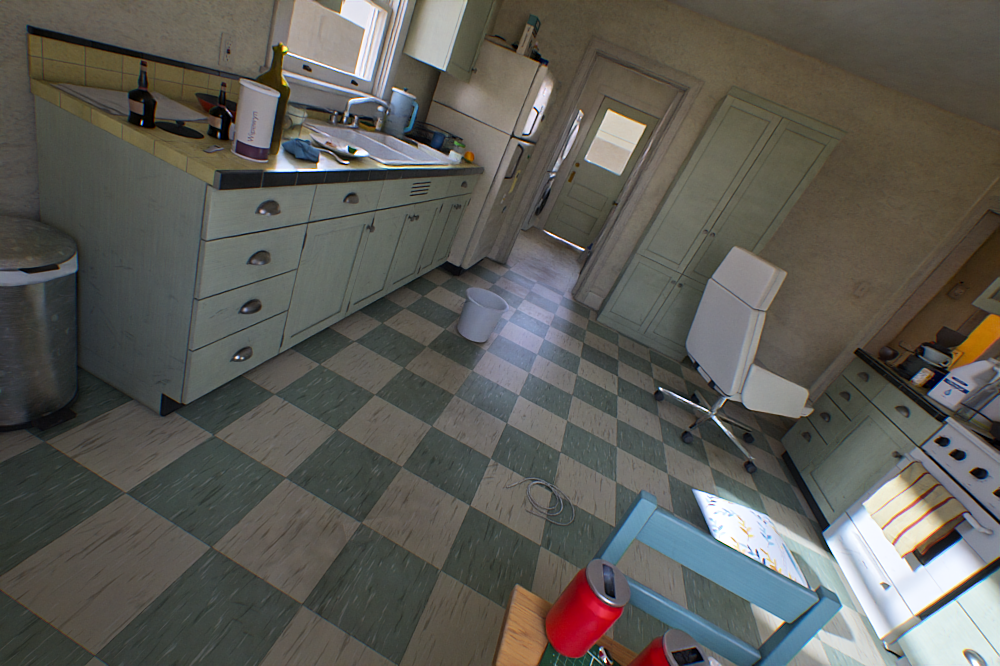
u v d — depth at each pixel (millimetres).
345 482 1589
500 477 1911
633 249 4161
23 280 1122
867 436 2476
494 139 3300
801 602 728
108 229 1320
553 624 579
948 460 1981
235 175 1186
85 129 1221
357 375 2134
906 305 3555
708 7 3296
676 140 3805
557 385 2816
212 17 1606
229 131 1438
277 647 1100
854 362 2842
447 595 1377
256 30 1793
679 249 3765
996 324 6691
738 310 2518
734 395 2614
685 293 3866
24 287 1134
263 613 1151
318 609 1207
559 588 1552
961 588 1717
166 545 1200
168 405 1529
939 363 2428
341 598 1253
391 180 2085
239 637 1088
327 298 2074
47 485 1215
